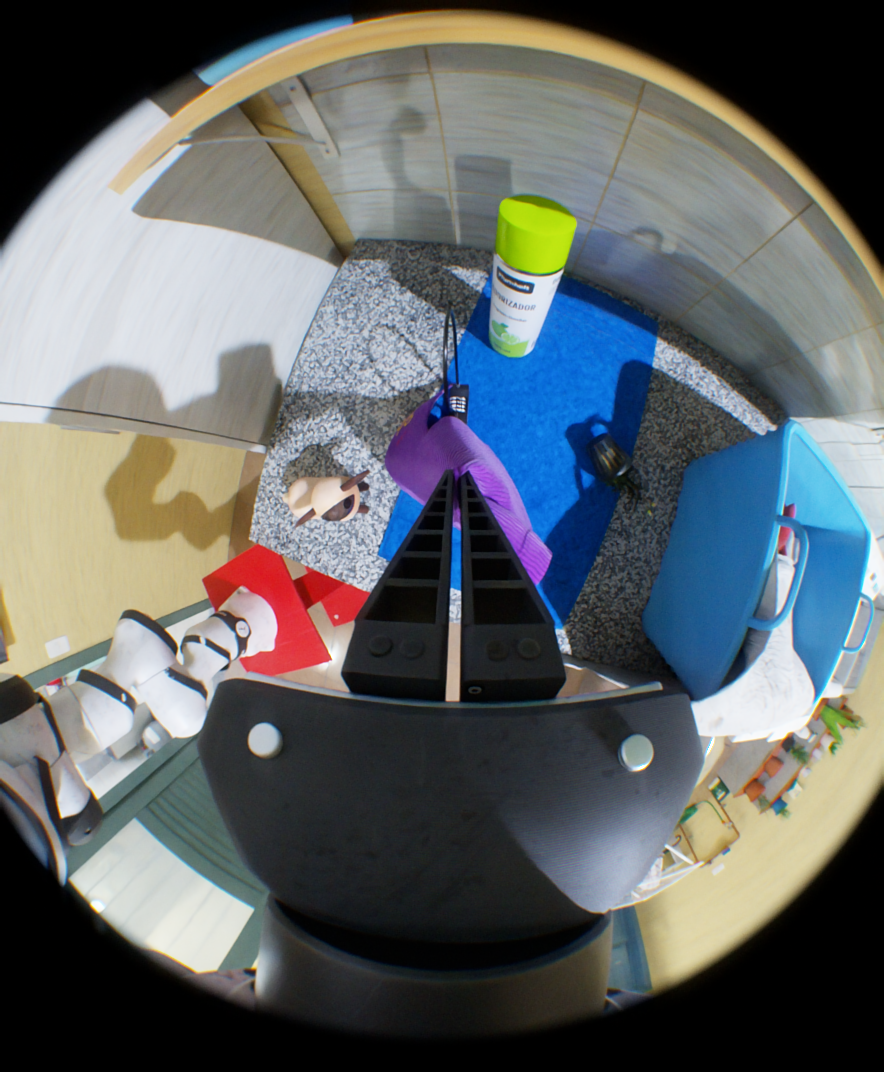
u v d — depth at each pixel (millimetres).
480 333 357
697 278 197
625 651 379
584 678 1249
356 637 53
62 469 399
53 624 381
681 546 316
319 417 403
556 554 376
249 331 321
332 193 241
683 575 293
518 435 367
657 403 336
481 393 367
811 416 218
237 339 308
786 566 187
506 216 133
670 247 179
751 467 189
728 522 223
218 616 522
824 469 130
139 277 119
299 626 648
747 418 305
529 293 207
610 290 322
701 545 269
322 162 170
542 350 349
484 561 75
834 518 169
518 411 363
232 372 329
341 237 360
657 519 355
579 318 334
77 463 458
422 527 94
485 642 51
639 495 331
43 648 312
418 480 285
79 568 523
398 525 400
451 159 168
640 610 370
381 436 394
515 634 52
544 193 191
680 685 306
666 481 347
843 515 143
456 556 394
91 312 89
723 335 259
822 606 192
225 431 365
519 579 69
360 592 1353
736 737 327
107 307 104
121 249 75
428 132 124
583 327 335
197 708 346
